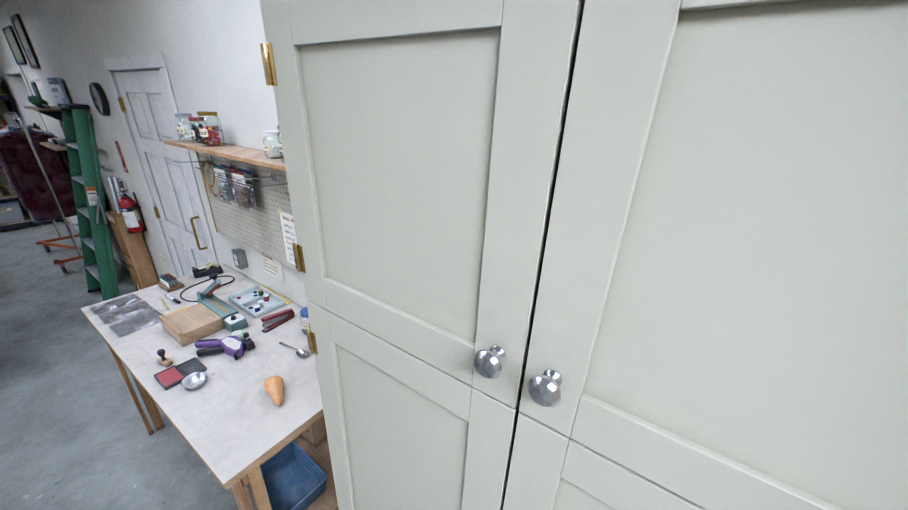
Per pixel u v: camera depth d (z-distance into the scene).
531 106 0.289
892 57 0.183
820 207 0.216
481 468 0.484
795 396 0.254
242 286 2.033
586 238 0.298
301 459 1.700
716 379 0.281
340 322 0.578
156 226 2.912
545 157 0.296
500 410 0.425
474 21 0.294
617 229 0.281
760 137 0.221
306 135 0.476
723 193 0.241
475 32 0.304
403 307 0.482
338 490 0.832
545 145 0.293
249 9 1.334
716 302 0.264
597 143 0.269
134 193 2.961
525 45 0.277
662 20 0.224
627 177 0.265
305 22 0.406
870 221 0.206
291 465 1.700
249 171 1.578
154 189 2.647
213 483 1.887
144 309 1.788
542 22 0.264
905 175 0.193
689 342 0.284
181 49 1.731
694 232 0.258
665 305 0.286
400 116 0.380
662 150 0.253
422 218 0.409
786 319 0.243
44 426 2.172
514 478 0.451
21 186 3.614
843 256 0.217
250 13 1.338
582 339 0.330
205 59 1.631
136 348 1.516
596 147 0.271
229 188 1.730
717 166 0.238
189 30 1.631
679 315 0.282
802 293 0.234
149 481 1.886
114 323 1.673
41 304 3.389
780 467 0.275
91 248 3.483
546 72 0.274
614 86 0.251
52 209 3.844
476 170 0.347
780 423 0.265
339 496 0.841
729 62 0.219
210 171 1.892
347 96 0.416
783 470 0.274
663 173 0.257
